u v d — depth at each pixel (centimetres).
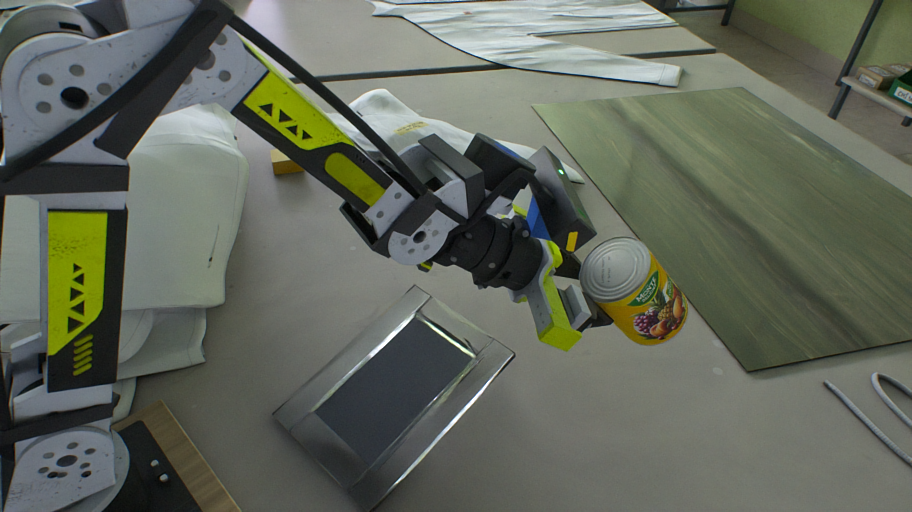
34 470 40.2
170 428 58.8
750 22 426.9
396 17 163.3
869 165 106.6
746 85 133.3
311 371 66.5
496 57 141.5
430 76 132.4
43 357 41.9
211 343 69.4
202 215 68.7
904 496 57.1
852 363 69.9
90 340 37.2
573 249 48.9
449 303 75.7
